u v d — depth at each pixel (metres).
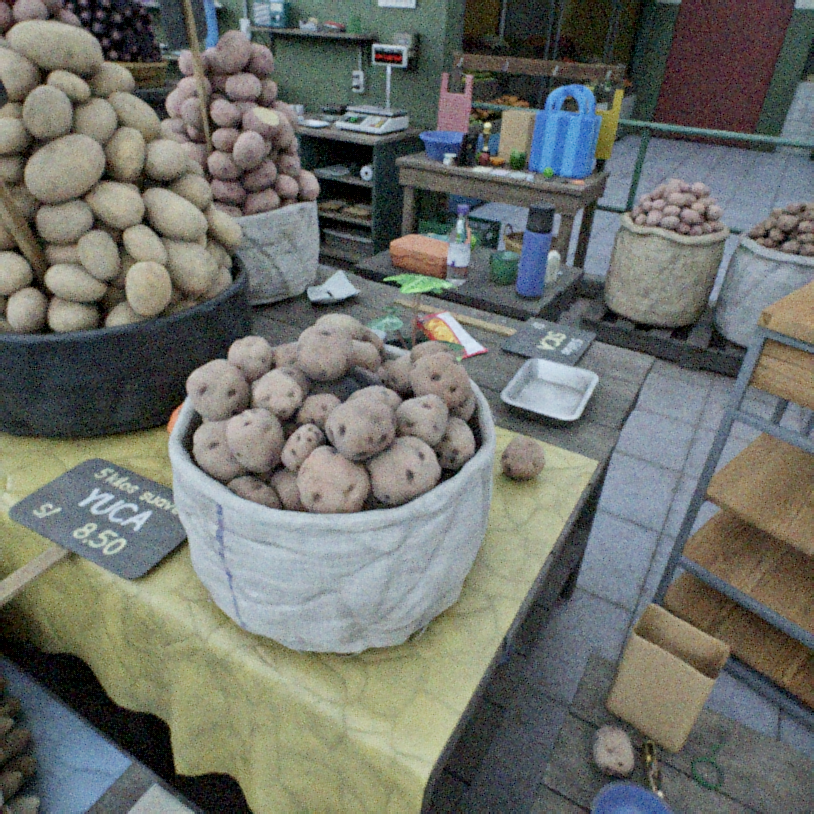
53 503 0.945
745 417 1.421
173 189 1.112
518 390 1.308
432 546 0.687
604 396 1.333
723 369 3.125
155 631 0.837
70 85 0.953
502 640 0.796
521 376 1.319
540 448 1.057
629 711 1.007
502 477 1.076
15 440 1.099
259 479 0.709
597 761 0.942
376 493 0.658
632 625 1.805
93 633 0.932
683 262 3.028
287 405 0.678
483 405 0.827
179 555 0.888
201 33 1.381
